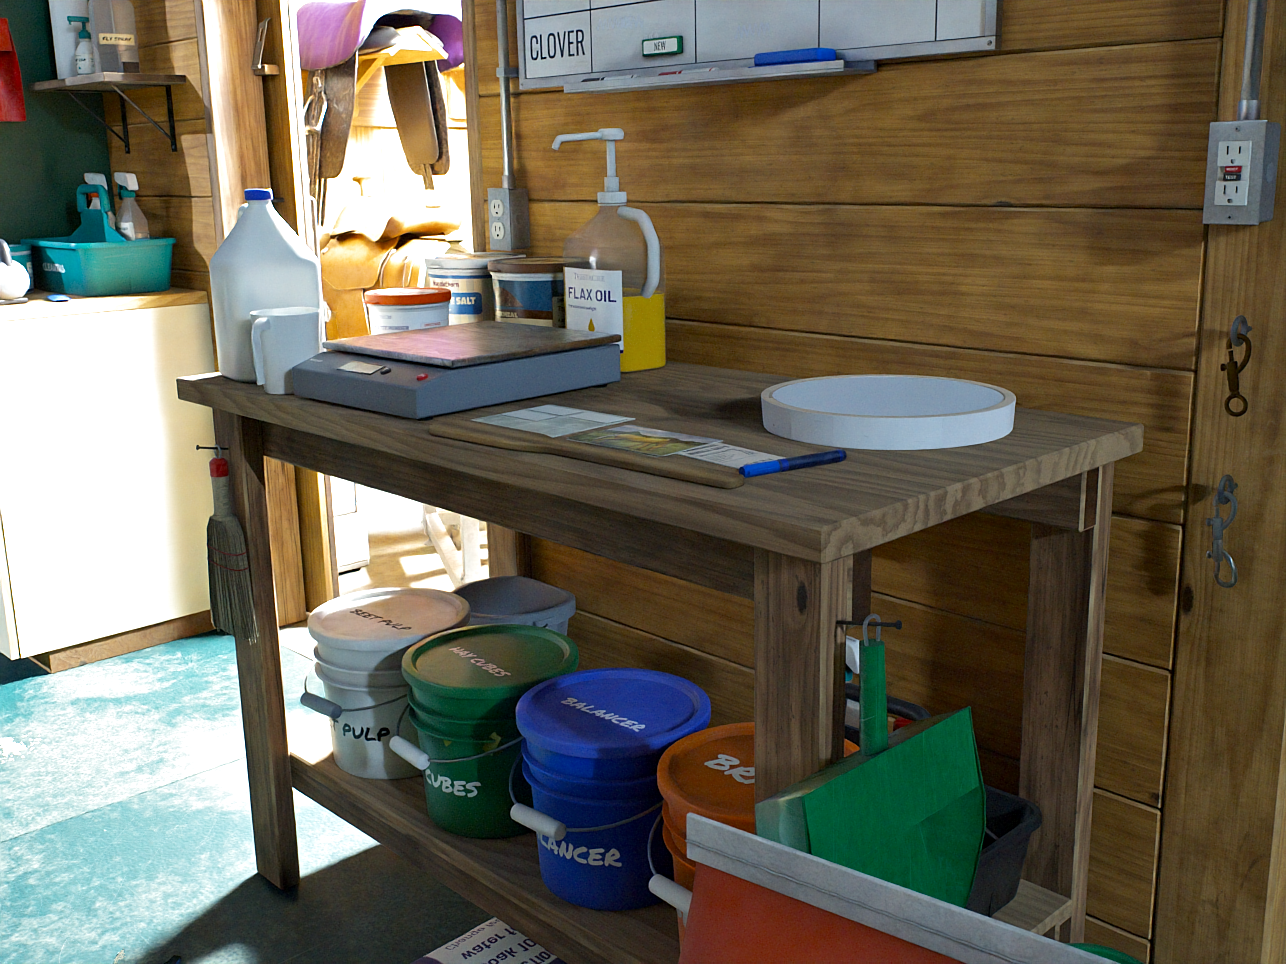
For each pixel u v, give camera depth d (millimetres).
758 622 1268
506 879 1752
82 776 2604
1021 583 1719
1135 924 1684
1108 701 1657
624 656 2334
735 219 1969
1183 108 1463
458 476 1660
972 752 1287
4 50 3249
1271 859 1539
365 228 4479
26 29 3351
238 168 3155
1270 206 1400
